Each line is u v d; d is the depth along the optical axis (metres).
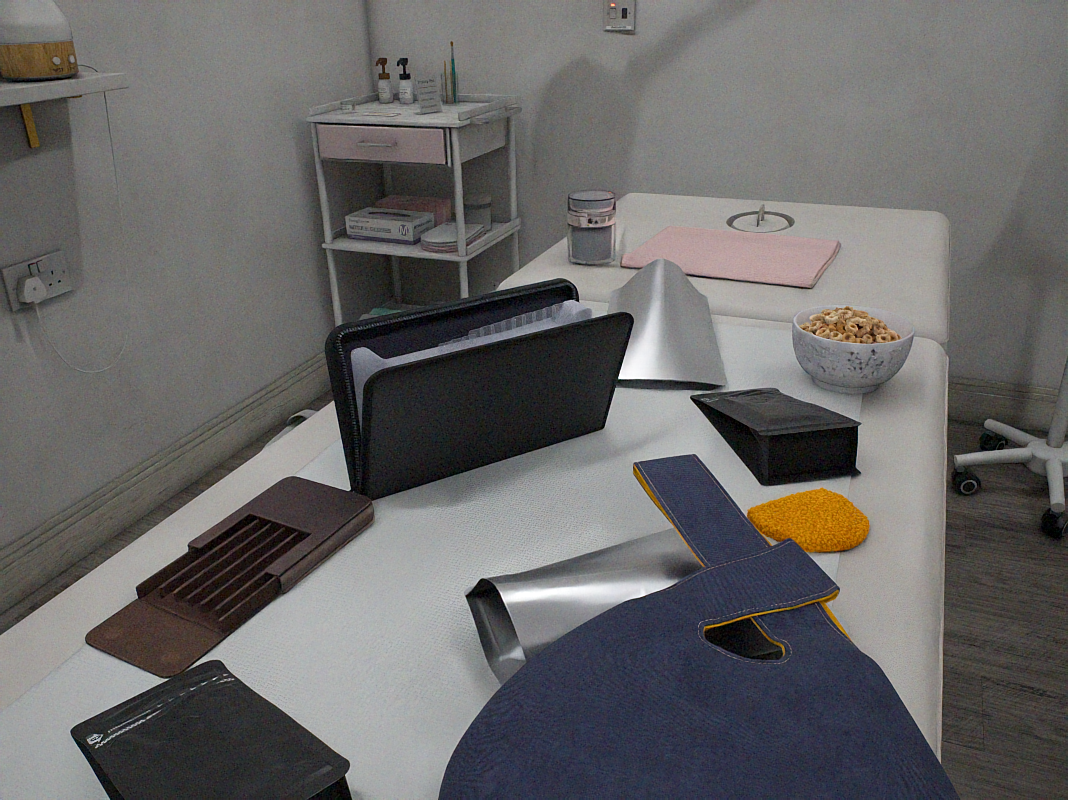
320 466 0.893
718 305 1.303
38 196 1.819
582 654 0.512
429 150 2.348
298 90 2.513
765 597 0.594
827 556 0.734
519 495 0.833
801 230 1.645
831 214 1.745
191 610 0.686
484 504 0.821
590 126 2.624
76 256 1.922
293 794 0.475
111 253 2.005
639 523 0.785
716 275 1.398
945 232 1.638
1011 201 2.279
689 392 1.026
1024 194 2.261
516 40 2.608
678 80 2.477
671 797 0.423
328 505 0.787
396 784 0.538
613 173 2.653
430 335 0.857
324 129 2.446
